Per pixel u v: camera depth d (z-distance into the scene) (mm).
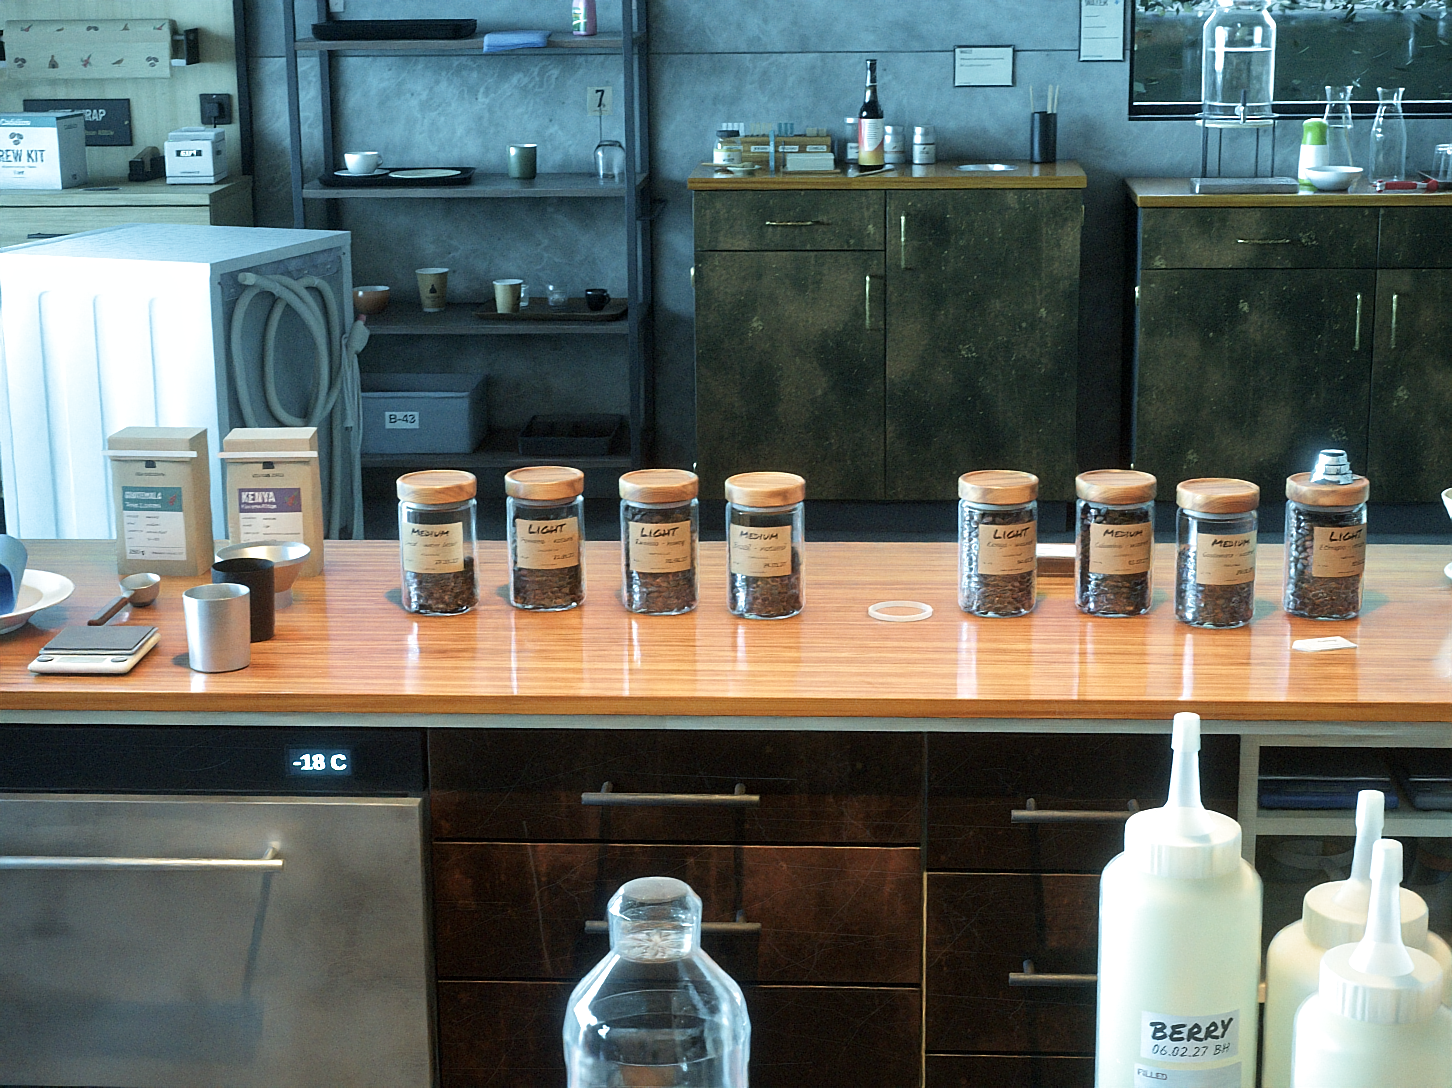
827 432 6748
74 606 2766
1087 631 2626
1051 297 6624
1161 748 2430
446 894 2512
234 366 5753
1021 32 6907
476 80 7031
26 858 2463
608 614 2710
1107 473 2703
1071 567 2833
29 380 5914
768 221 6603
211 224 6699
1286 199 6516
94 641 2559
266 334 5876
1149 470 6717
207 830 2488
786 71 6972
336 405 6177
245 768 2494
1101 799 2446
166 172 7089
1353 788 2504
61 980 2537
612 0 6955
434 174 6929
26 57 6966
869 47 6942
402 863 2484
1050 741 2435
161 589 2832
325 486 6195
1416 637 2591
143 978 2531
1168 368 6649
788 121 7004
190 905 2509
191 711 2483
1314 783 2518
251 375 5852
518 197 7101
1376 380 6623
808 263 6643
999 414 6707
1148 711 2401
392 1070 2538
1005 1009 2504
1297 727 2417
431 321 6854
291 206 7148
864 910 2489
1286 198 6516
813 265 6643
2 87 7113
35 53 6961
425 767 2493
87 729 2495
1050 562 2834
